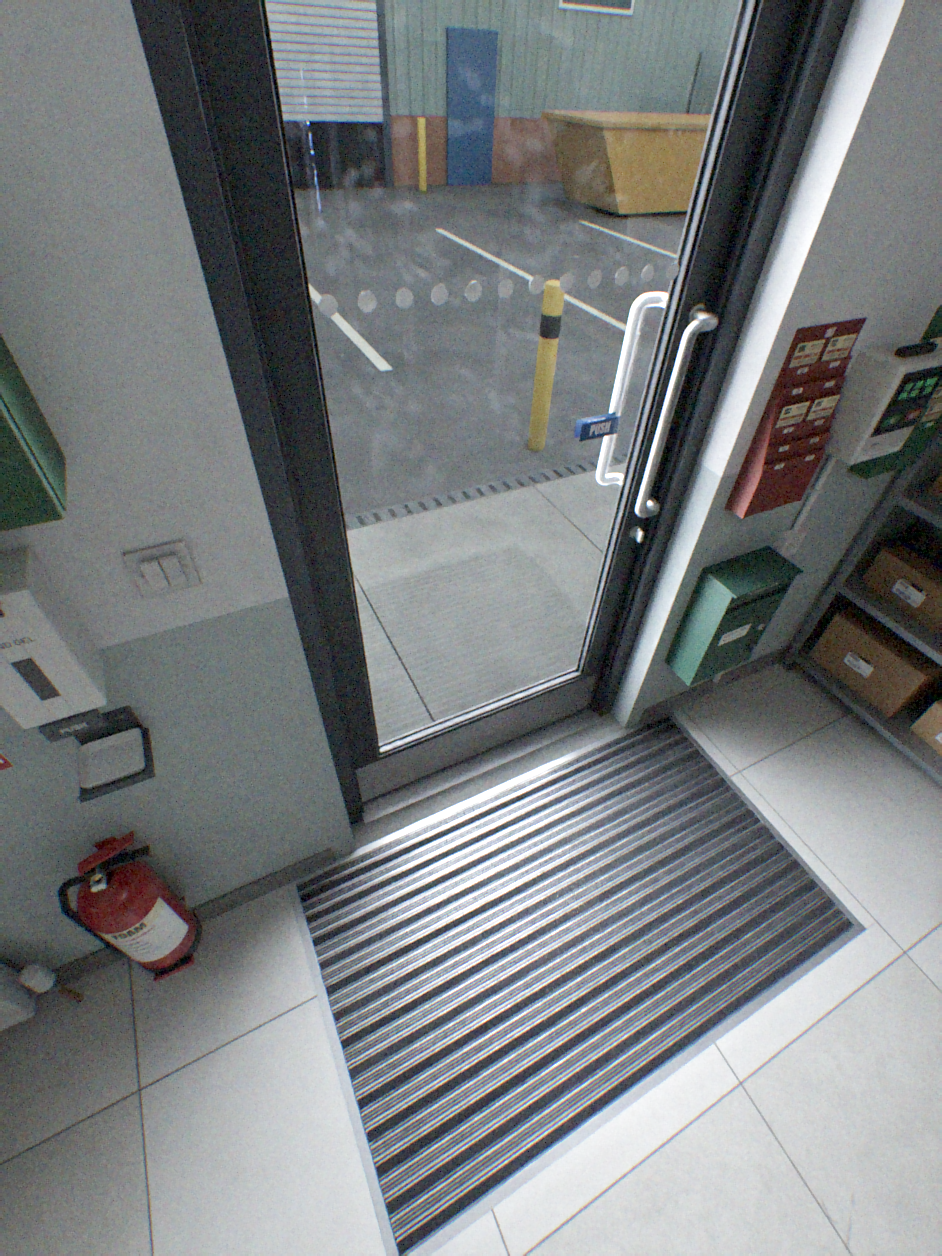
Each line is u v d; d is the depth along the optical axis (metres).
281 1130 1.323
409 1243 1.207
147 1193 1.243
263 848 1.539
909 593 1.950
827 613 2.372
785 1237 1.238
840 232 1.070
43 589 0.769
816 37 0.907
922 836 1.913
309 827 1.578
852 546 2.043
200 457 0.799
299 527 1.066
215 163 0.686
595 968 1.593
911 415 1.388
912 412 1.382
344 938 1.617
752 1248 1.225
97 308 0.642
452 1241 1.212
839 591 2.096
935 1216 1.272
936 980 1.607
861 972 1.613
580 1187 1.279
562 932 1.652
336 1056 1.425
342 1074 1.401
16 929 1.282
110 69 0.533
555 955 1.608
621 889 1.746
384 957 1.585
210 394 0.753
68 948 1.423
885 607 2.002
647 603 1.803
